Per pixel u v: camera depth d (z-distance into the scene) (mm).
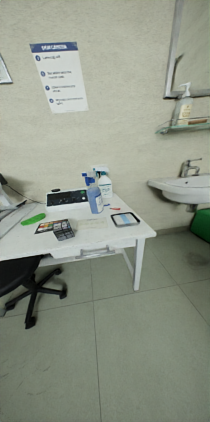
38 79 498
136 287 725
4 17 403
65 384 465
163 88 569
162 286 775
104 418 396
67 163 716
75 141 652
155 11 437
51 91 524
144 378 460
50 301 757
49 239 395
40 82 503
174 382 446
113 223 452
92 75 512
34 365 518
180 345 530
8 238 426
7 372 507
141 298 721
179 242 1140
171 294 726
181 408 399
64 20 422
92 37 452
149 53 496
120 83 539
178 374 461
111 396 432
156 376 462
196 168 694
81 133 634
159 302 692
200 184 817
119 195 910
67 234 375
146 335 570
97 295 763
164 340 549
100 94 552
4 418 413
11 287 475
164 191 723
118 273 895
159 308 665
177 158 793
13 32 423
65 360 522
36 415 413
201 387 431
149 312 653
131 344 548
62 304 734
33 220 517
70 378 477
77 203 624
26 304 755
